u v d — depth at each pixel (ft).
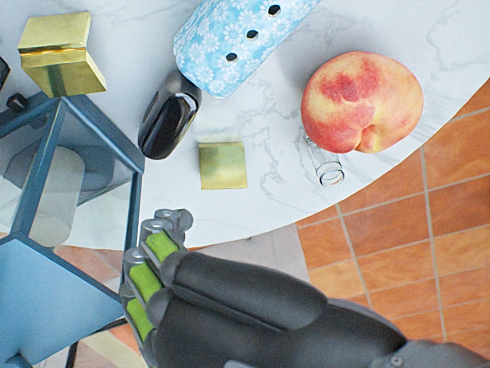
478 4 1.235
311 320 0.526
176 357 0.610
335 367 0.500
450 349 0.478
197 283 0.579
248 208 1.735
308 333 0.519
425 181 5.277
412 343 0.497
